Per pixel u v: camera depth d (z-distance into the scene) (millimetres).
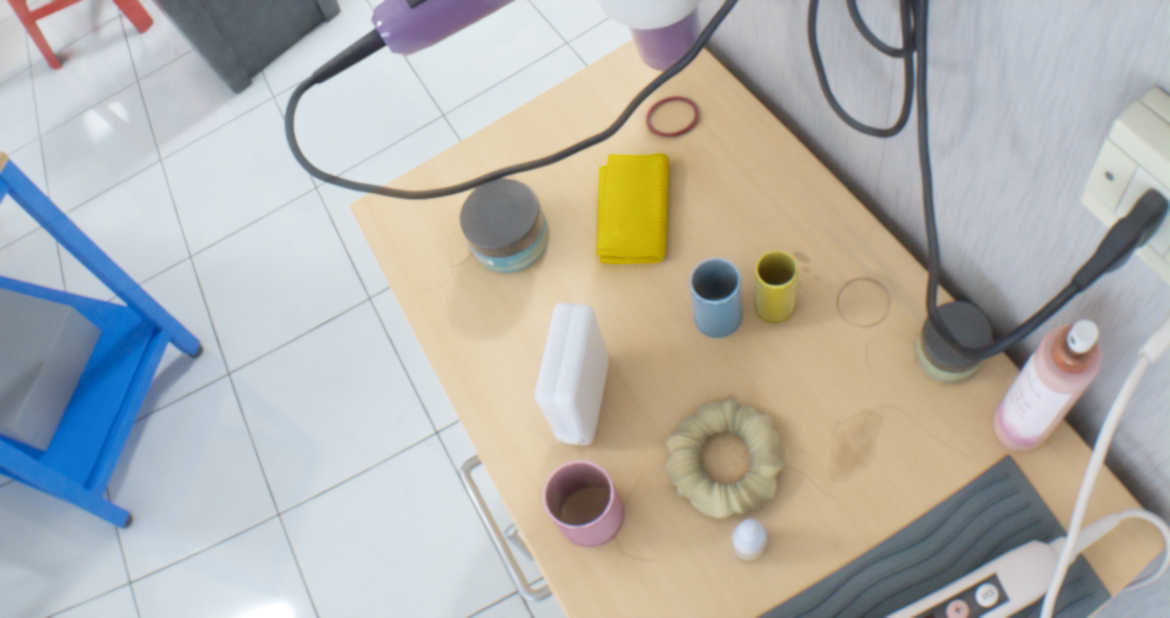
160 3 1893
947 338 399
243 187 1930
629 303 689
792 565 507
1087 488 315
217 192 1944
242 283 1754
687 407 613
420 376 1497
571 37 1922
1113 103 380
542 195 788
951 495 495
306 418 1505
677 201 737
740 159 743
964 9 472
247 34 2089
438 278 764
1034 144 458
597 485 589
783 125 751
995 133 492
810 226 677
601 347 628
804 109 739
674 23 624
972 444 513
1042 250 488
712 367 628
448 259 774
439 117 1890
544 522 589
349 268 1701
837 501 526
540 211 729
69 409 1486
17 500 1540
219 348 1662
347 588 1266
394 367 1524
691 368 633
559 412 571
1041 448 490
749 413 581
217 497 1442
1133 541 420
